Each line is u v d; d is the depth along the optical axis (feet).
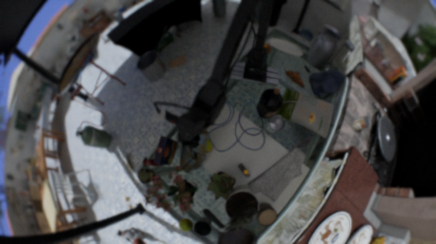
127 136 5.086
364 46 1.867
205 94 1.126
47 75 2.700
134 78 6.083
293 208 1.636
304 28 6.111
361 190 1.046
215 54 5.917
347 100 2.070
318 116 1.678
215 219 1.575
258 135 2.076
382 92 1.589
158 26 4.948
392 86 1.439
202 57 5.933
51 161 5.297
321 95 2.073
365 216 0.938
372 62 1.735
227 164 1.989
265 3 0.968
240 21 0.798
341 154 1.574
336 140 1.830
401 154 1.140
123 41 4.059
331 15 3.975
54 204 1.955
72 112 6.316
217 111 1.189
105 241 3.408
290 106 1.923
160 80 5.775
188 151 1.926
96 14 7.744
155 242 3.576
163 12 4.493
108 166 4.735
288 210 1.650
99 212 3.993
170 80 5.699
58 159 5.235
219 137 2.127
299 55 2.436
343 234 0.849
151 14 4.110
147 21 4.264
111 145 5.040
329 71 1.972
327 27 1.595
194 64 5.840
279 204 1.706
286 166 1.855
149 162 1.721
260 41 1.482
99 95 6.187
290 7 5.495
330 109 1.724
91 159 4.928
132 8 10.796
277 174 1.836
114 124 5.363
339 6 3.220
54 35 4.637
